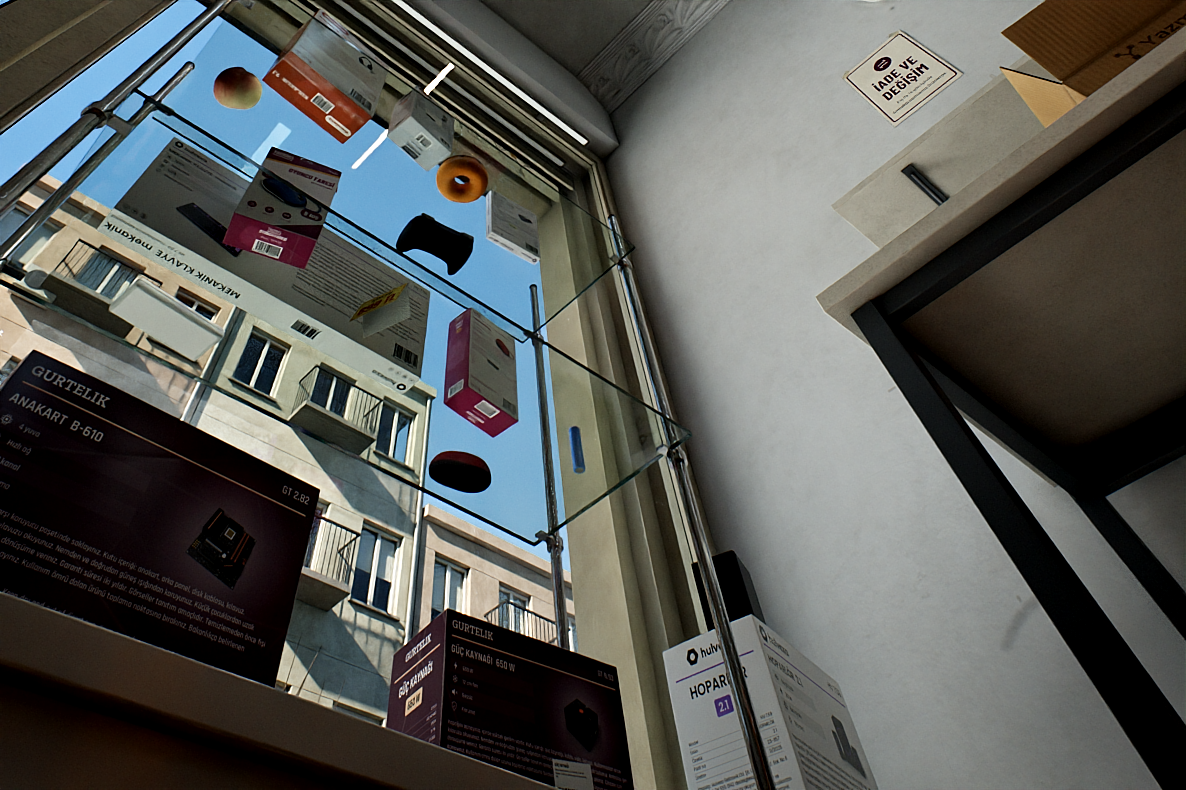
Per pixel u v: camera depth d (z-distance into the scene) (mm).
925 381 758
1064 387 954
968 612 1056
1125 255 851
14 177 582
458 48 2509
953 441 700
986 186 810
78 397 610
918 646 1078
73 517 545
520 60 2733
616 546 1562
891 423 1314
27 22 1203
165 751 334
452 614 654
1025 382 947
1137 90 747
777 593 1288
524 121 2684
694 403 1710
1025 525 615
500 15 3019
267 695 368
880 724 1057
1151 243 843
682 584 1446
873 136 1786
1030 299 879
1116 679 519
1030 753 918
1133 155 748
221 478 649
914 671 1063
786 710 820
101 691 325
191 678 352
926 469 1220
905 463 1253
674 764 1242
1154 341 919
